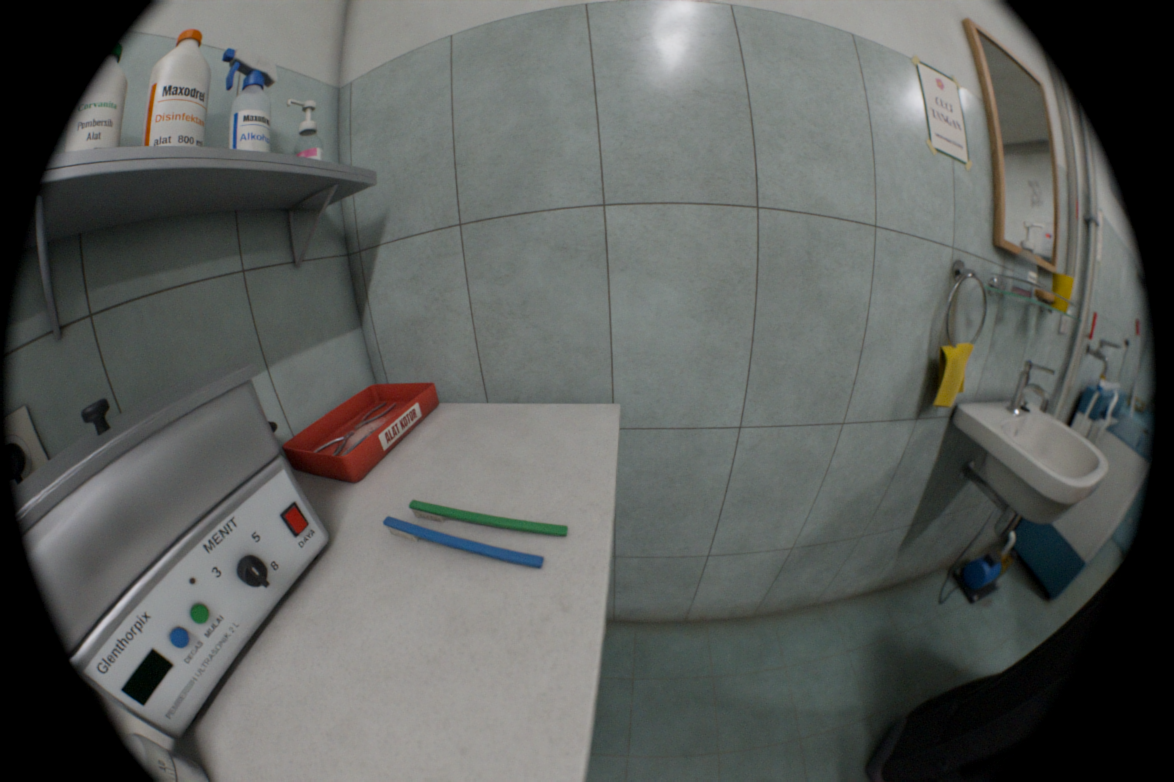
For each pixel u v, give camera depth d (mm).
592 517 296
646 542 726
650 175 416
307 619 168
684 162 399
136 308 141
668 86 347
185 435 114
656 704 631
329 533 265
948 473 524
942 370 408
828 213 384
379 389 577
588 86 364
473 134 415
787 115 329
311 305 453
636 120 381
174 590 78
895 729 282
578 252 483
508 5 296
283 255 375
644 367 547
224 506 140
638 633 867
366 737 97
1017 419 322
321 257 461
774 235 421
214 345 269
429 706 128
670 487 645
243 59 128
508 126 406
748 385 531
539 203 457
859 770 245
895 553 667
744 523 665
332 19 257
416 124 410
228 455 150
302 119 322
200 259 225
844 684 509
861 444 539
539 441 433
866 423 518
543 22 312
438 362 600
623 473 645
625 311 512
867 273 407
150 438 86
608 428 453
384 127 413
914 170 299
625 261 479
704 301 485
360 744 91
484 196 461
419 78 368
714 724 538
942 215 314
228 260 273
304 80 285
